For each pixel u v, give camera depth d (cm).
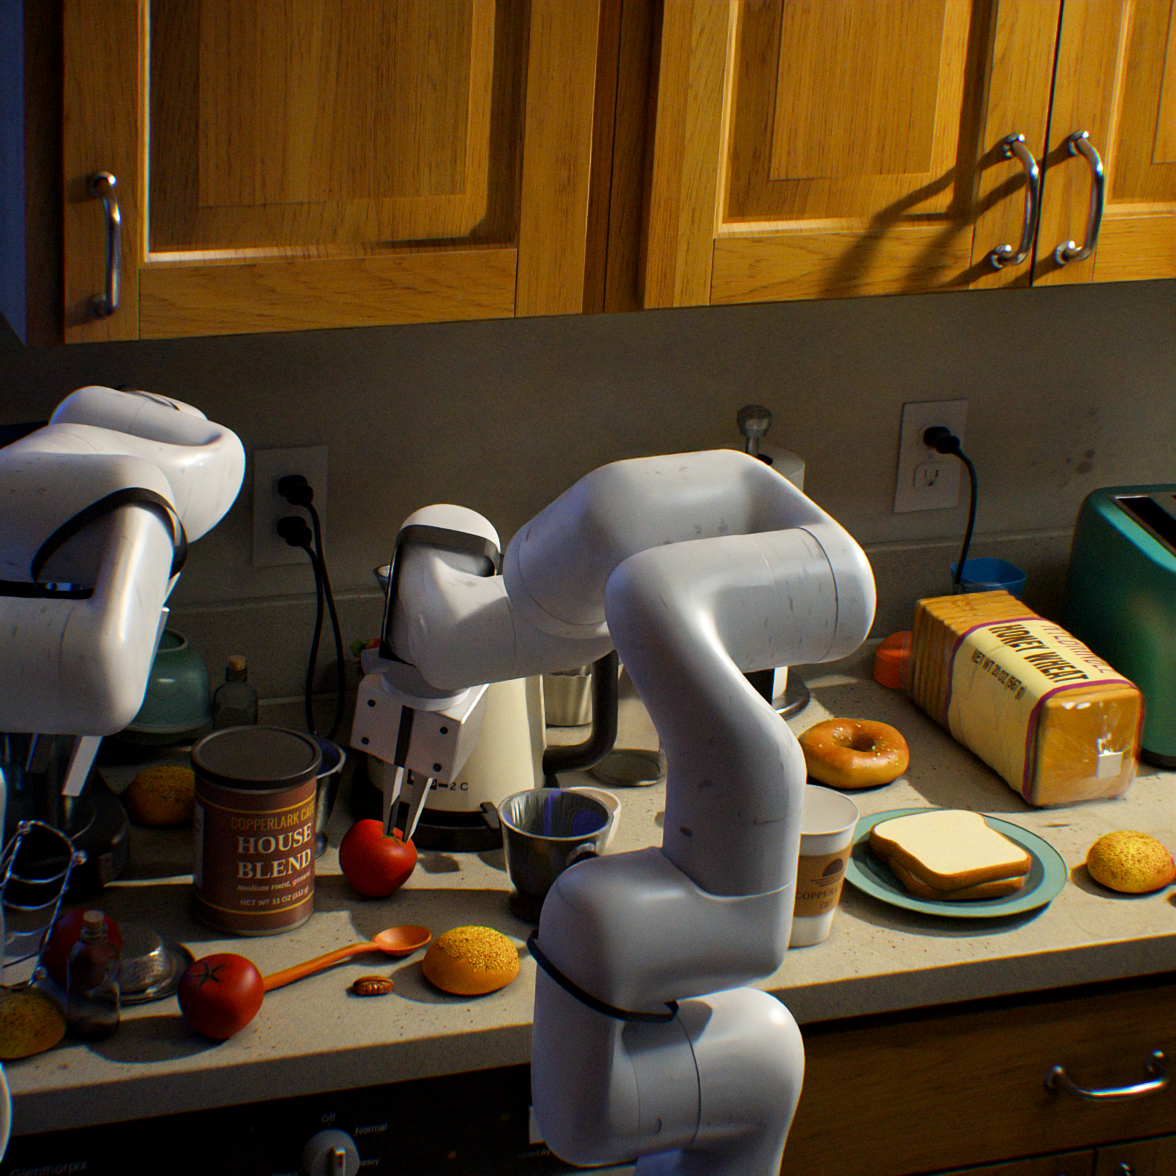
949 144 269.4
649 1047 200.5
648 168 261.0
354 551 301.4
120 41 241.0
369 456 298.3
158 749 291.2
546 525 210.8
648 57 258.6
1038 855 277.9
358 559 301.9
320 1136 249.5
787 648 198.9
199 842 259.6
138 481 207.4
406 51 249.3
